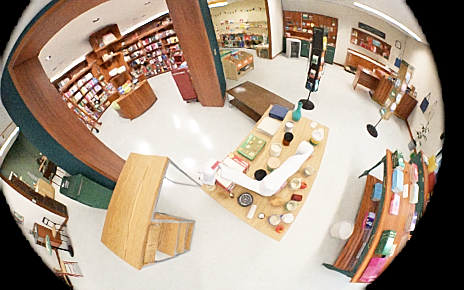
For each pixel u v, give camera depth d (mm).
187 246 1034
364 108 1856
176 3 1301
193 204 1515
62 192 802
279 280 502
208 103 2882
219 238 1127
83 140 1103
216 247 1039
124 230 548
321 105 2282
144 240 515
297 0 2790
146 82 3246
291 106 1852
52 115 620
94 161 1175
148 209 685
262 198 834
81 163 1028
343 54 3084
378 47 1501
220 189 958
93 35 1540
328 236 726
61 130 740
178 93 3752
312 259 581
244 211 792
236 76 3495
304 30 3644
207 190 970
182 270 788
